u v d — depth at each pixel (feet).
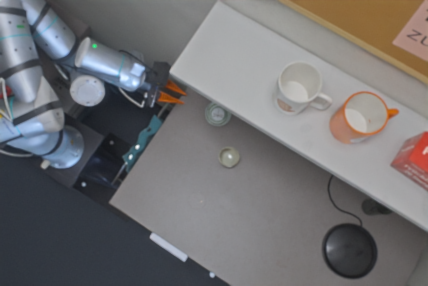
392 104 2.634
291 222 4.365
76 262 7.144
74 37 3.973
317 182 4.458
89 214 7.325
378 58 2.363
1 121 3.322
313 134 2.596
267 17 2.666
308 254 4.290
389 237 4.319
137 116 7.726
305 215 4.380
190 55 2.729
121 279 7.070
